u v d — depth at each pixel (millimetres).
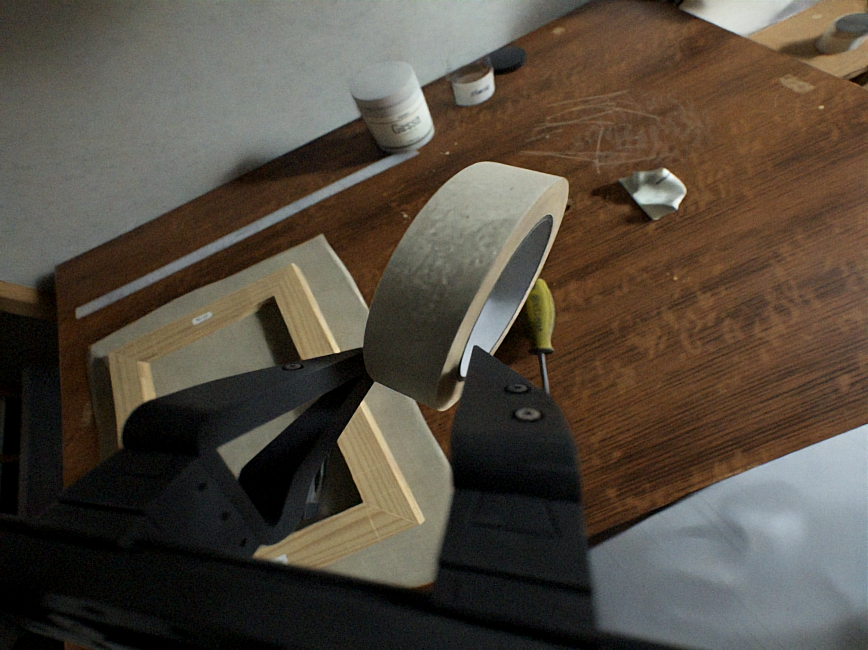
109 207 627
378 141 559
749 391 342
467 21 588
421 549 350
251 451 429
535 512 54
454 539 52
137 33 452
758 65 485
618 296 405
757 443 325
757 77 478
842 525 406
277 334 487
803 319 356
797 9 865
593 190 466
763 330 360
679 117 480
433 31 581
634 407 358
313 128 645
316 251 528
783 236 391
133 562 55
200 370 490
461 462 59
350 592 50
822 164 413
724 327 368
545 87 557
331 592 50
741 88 476
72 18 422
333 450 407
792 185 411
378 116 498
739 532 421
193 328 501
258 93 560
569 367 387
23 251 640
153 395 489
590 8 604
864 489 414
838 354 339
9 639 74
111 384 517
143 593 51
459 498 58
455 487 59
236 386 90
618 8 588
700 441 335
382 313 101
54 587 53
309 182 592
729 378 350
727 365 354
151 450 75
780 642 383
